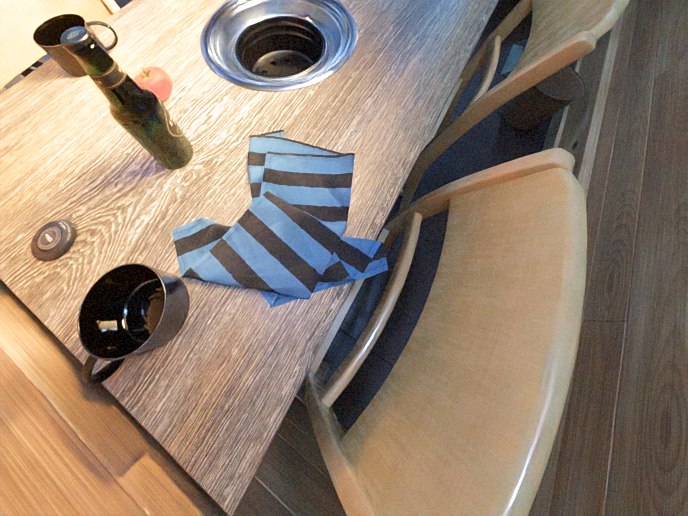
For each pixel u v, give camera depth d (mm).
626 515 455
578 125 1115
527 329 260
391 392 341
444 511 213
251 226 396
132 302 367
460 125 635
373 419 331
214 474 294
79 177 460
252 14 690
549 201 309
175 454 302
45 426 259
